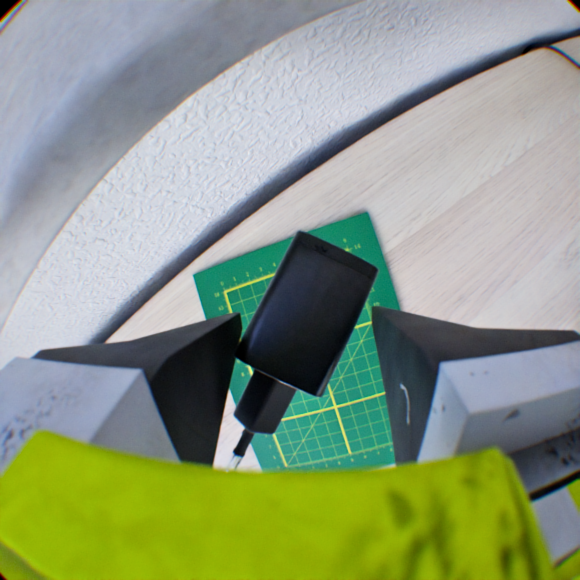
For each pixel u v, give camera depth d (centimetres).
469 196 19.2
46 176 5.2
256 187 22.8
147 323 23.9
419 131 19.6
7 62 5.1
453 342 5.0
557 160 17.3
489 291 19.2
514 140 18.1
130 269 21.1
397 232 20.3
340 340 8.2
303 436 21.7
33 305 14.9
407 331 6.2
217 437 7.3
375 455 20.8
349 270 8.4
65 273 15.3
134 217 16.0
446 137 19.2
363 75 15.7
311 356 8.1
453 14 11.6
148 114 6.0
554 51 15.6
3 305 7.3
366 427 20.9
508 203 18.6
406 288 20.3
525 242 18.5
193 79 5.8
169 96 5.9
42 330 18.2
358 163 20.5
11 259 6.2
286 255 8.6
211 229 24.7
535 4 10.2
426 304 20.1
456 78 21.6
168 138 12.2
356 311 8.4
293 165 23.0
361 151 20.5
